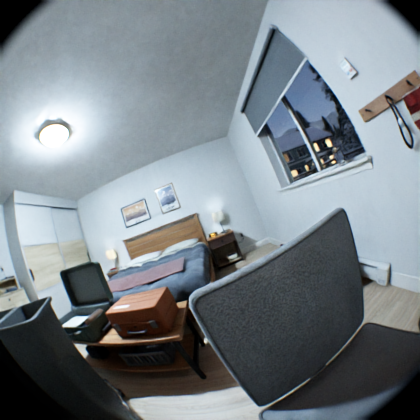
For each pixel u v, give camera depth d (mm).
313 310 256
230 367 202
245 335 216
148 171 3321
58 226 2321
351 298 283
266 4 603
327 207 1313
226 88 1848
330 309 265
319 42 560
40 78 486
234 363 203
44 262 1620
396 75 252
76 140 1499
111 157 2354
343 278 290
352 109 672
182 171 3362
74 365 256
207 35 934
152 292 926
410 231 472
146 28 671
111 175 2968
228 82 1731
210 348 965
